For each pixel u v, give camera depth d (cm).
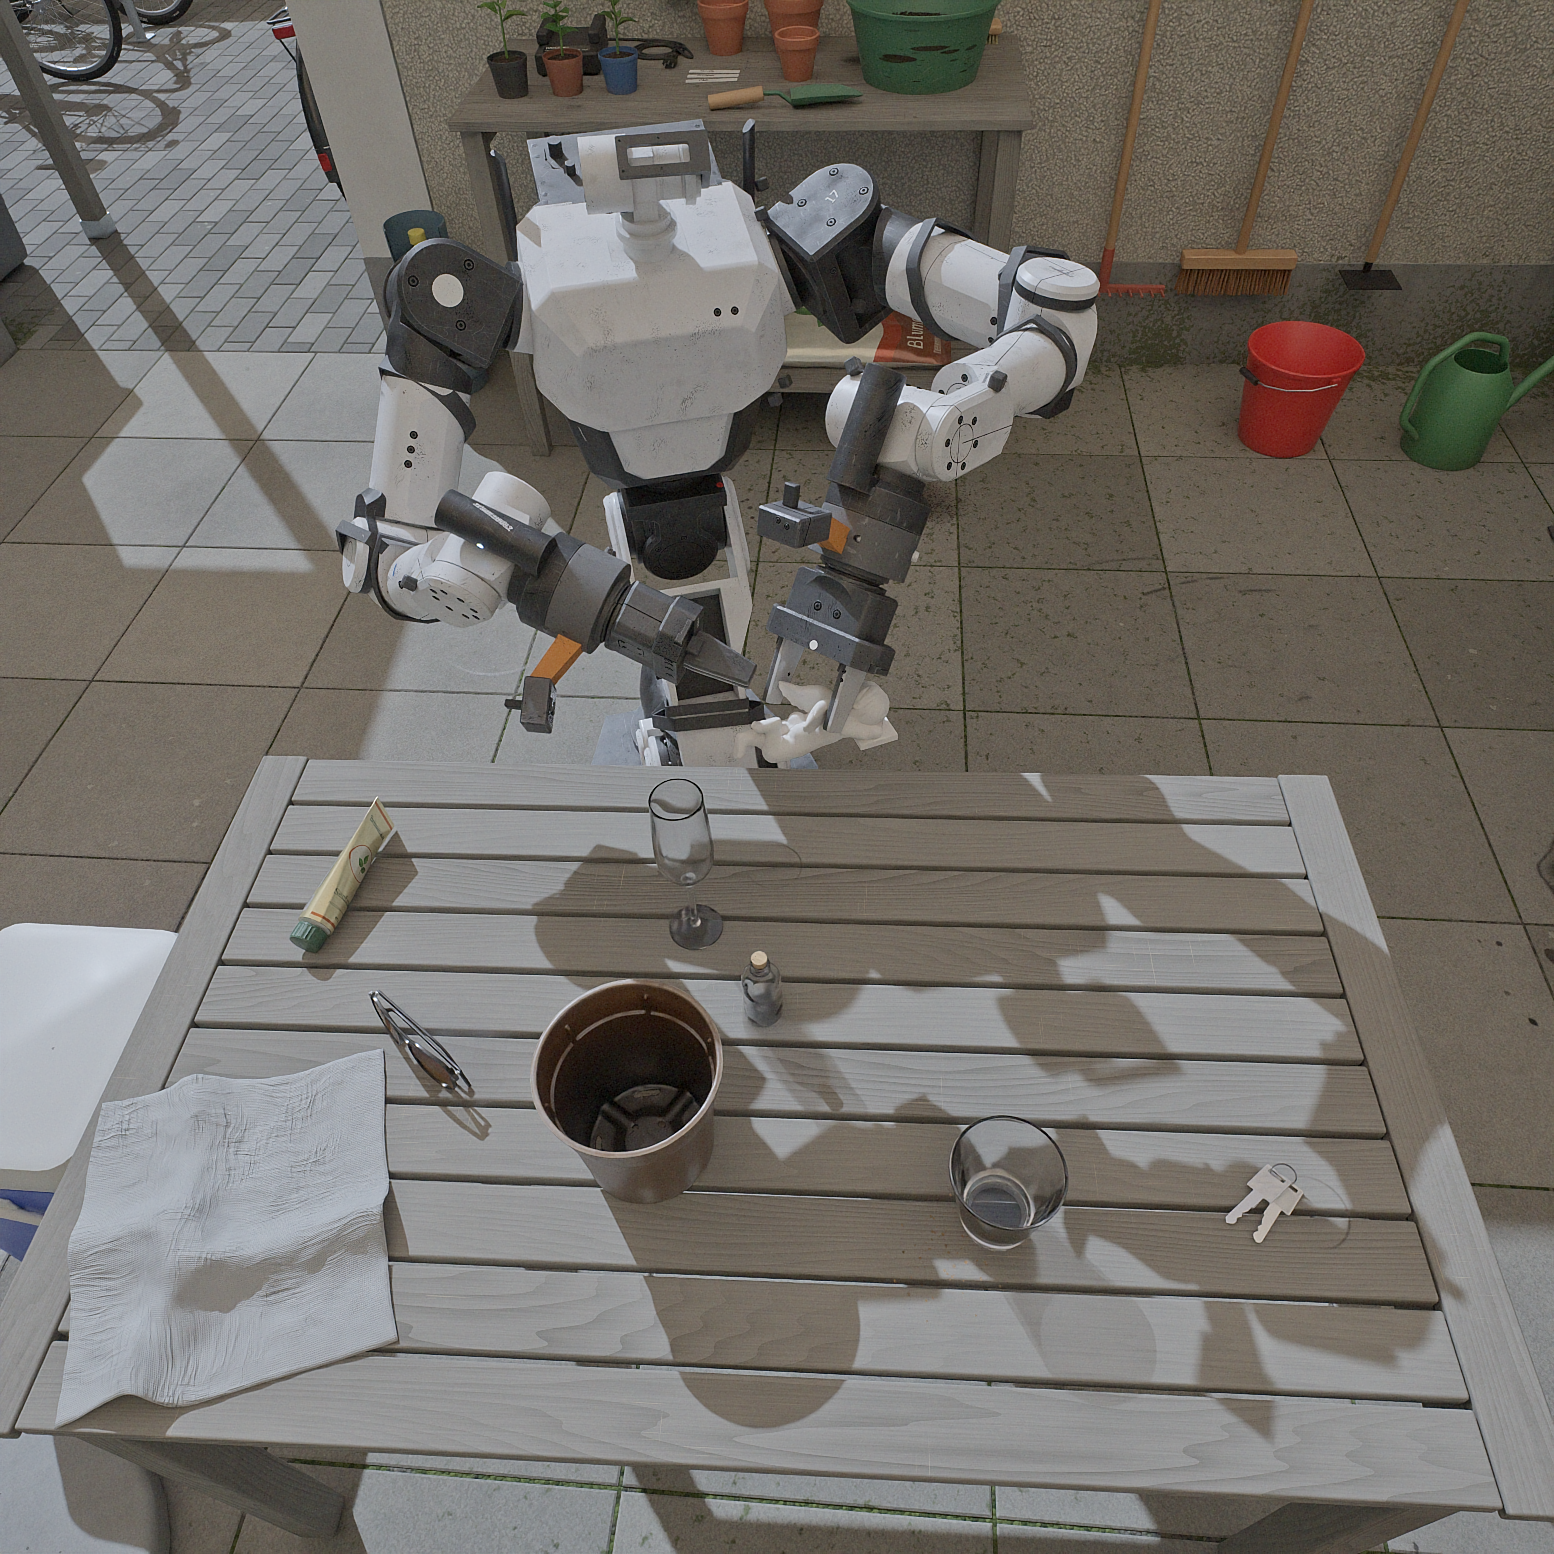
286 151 472.0
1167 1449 89.2
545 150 124.0
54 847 228.9
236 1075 112.8
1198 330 331.7
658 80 264.2
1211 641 258.8
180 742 247.4
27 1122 144.6
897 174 306.2
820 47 276.2
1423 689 246.9
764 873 127.3
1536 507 288.1
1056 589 272.6
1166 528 286.9
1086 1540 147.2
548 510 101.2
